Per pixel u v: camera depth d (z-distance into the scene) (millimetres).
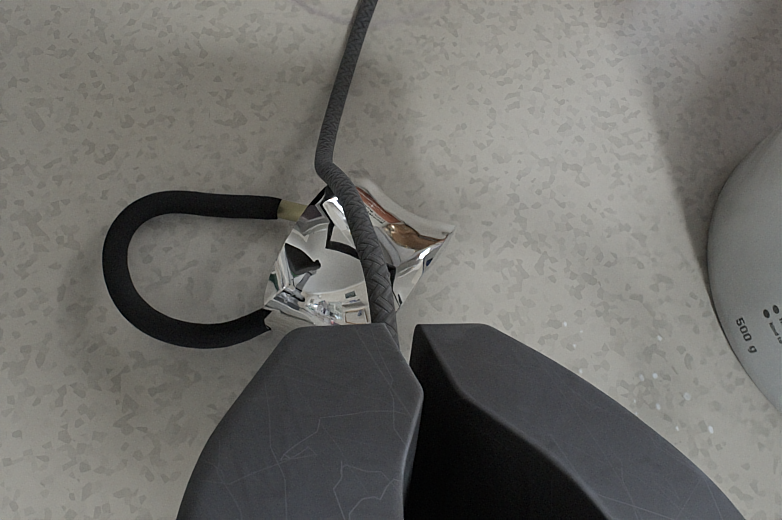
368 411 110
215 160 237
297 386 116
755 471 217
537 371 125
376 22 261
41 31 247
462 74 257
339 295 190
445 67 257
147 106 241
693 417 221
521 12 269
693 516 94
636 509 94
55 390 207
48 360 210
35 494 197
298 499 92
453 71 257
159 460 203
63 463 201
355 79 252
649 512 94
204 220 229
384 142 245
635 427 110
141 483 201
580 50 265
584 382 122
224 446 100
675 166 252
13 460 200
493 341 135
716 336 231
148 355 213
